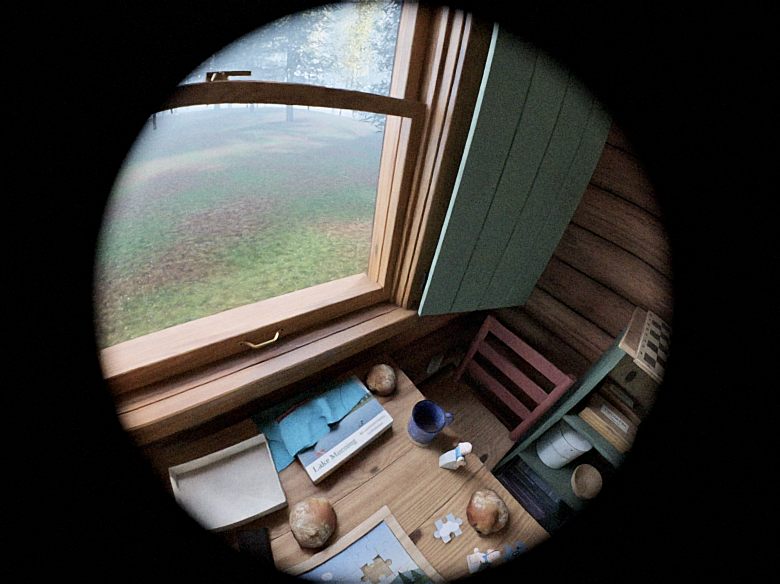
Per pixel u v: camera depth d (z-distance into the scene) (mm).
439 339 1248
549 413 968
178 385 526
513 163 568
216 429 660
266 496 521
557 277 982
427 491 582
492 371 1387
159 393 500
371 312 816
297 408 658
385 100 481
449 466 620
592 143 583
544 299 1060
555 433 903
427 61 505
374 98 466
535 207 668
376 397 770
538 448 978
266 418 659
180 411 484
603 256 827
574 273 940
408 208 677
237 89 334
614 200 756
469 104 520
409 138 566
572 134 554
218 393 532
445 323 1180
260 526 471
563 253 945
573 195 677
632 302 795
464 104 512
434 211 655
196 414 556
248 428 638
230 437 610
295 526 453
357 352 825
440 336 1245
